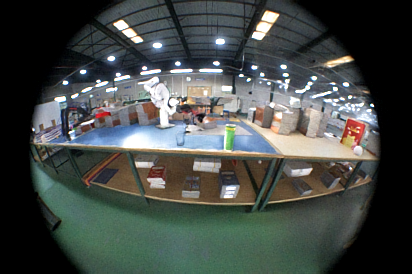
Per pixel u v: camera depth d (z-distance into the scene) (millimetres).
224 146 811
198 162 1454
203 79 6697
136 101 7404
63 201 849
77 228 650
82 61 6467
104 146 818
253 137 1084
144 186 1211
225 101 1273
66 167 1521
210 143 908
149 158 1581
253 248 764
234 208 1194
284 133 1229
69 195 977
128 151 853
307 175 1397
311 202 1121
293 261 565
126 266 538
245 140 997
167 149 796
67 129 934
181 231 934
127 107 1328
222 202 1073
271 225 952
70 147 900
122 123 1427
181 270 606
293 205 1139
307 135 1268
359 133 833
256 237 859
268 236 848
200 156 845
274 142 990
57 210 692
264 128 1457
